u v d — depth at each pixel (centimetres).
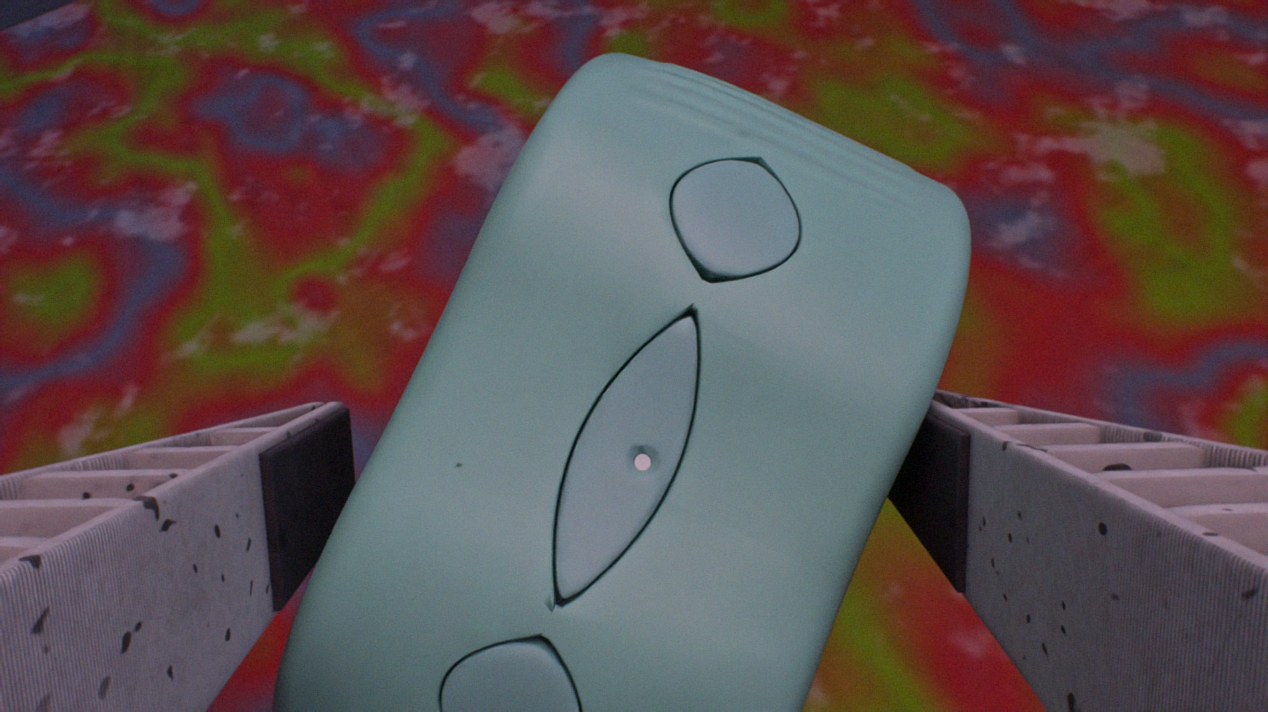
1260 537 6.2
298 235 62.6
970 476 9.3
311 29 78.5
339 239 62.0
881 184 10.8
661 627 9.4
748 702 9.3
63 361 57.6
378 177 65.6
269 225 63.6
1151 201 56.9
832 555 9.7
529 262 9.9
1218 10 68.0
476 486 9.6
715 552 9.6
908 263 10.2
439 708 9.4
